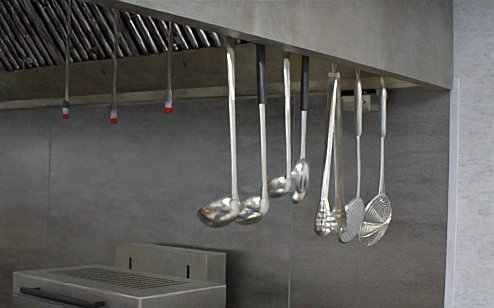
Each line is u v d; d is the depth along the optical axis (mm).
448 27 2034
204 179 2606
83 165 3003
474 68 2023
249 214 1454
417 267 2103
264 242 2438
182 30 2423
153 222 2749
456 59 2057
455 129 2046
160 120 2747
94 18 2586
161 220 2725
